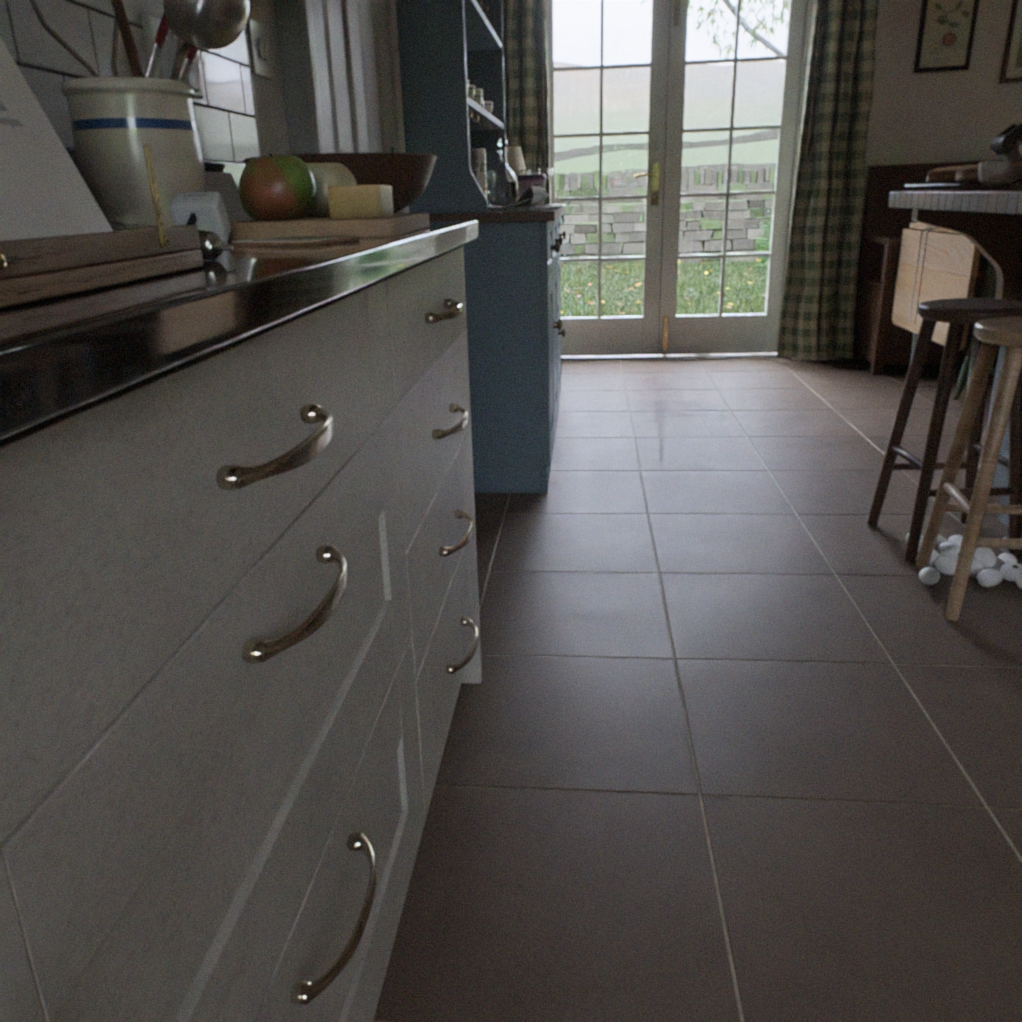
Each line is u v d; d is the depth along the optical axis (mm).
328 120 1818
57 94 955
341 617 807
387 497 957
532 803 1447
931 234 3924
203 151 1310
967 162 4550
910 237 4177
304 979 685
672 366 4954
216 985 523
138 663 429
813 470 3079
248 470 521
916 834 1357
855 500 2776
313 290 619
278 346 620
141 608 432
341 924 813
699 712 1683
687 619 2046
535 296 2718
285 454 547
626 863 1314
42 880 356
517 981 1125
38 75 923
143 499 433
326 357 733
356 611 859
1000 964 1134
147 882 455
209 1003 514
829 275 4701
